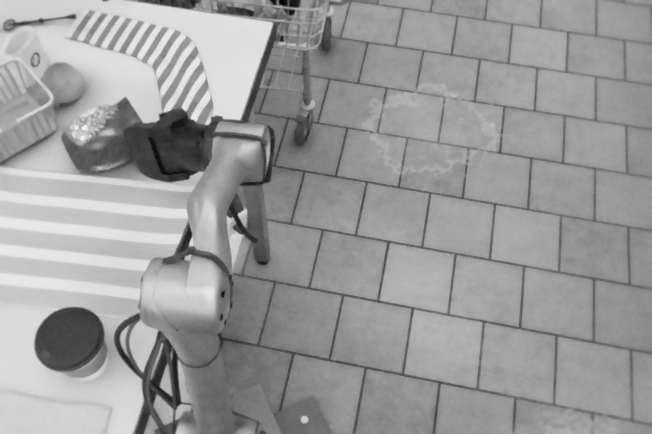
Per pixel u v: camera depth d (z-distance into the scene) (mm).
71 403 960
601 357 1939
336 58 2517
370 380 1906
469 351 1948
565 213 2179
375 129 2350
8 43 1211
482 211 2183
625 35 2574
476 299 2029
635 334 1973
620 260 2094
